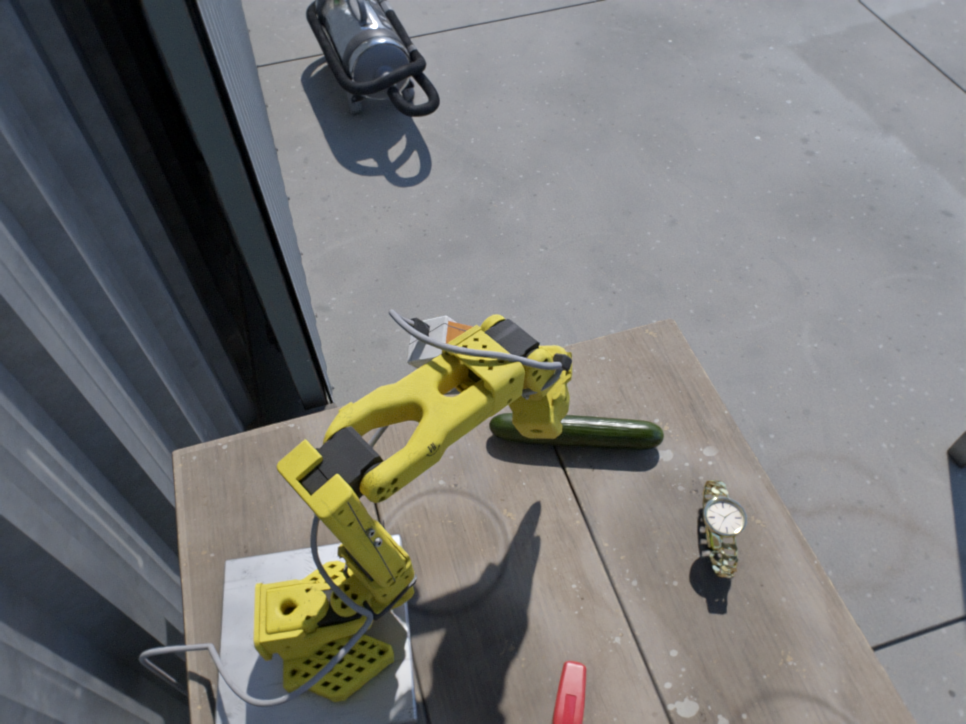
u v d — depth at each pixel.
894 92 2.480
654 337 0.830
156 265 1.310
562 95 2.523
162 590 0.902
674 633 0.644
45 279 0.797
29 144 0.855
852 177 2.247
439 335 0.588
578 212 2.191
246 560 0.678
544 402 0.578
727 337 1.910
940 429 1.738
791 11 2.781
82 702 0.636
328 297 2.024
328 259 2.107
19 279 0.733
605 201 2.216
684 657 0.632
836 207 2.174
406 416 0.495
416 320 0.584
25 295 0.663
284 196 2.058
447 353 0.516
